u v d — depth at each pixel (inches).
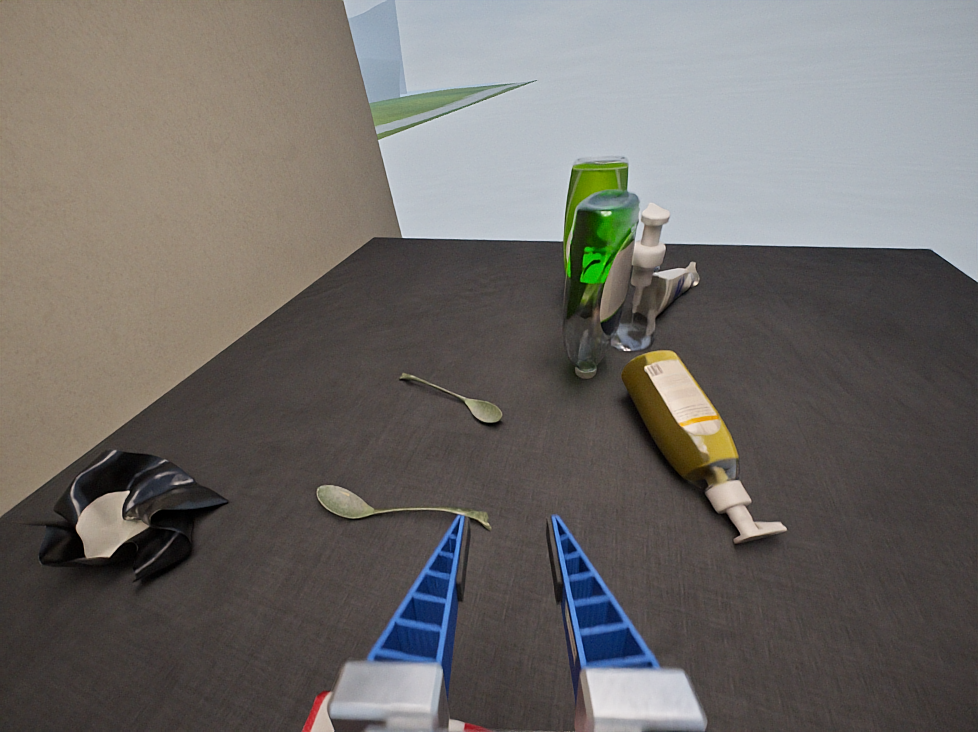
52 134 18.27
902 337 20.67
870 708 9.77
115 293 21.53
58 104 18.31
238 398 22.15
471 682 10.97
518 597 12.57
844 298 24.05
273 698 11.13
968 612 11.11
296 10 29.97
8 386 18.09
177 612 13.25
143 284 22.76
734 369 20.00
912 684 10.04
